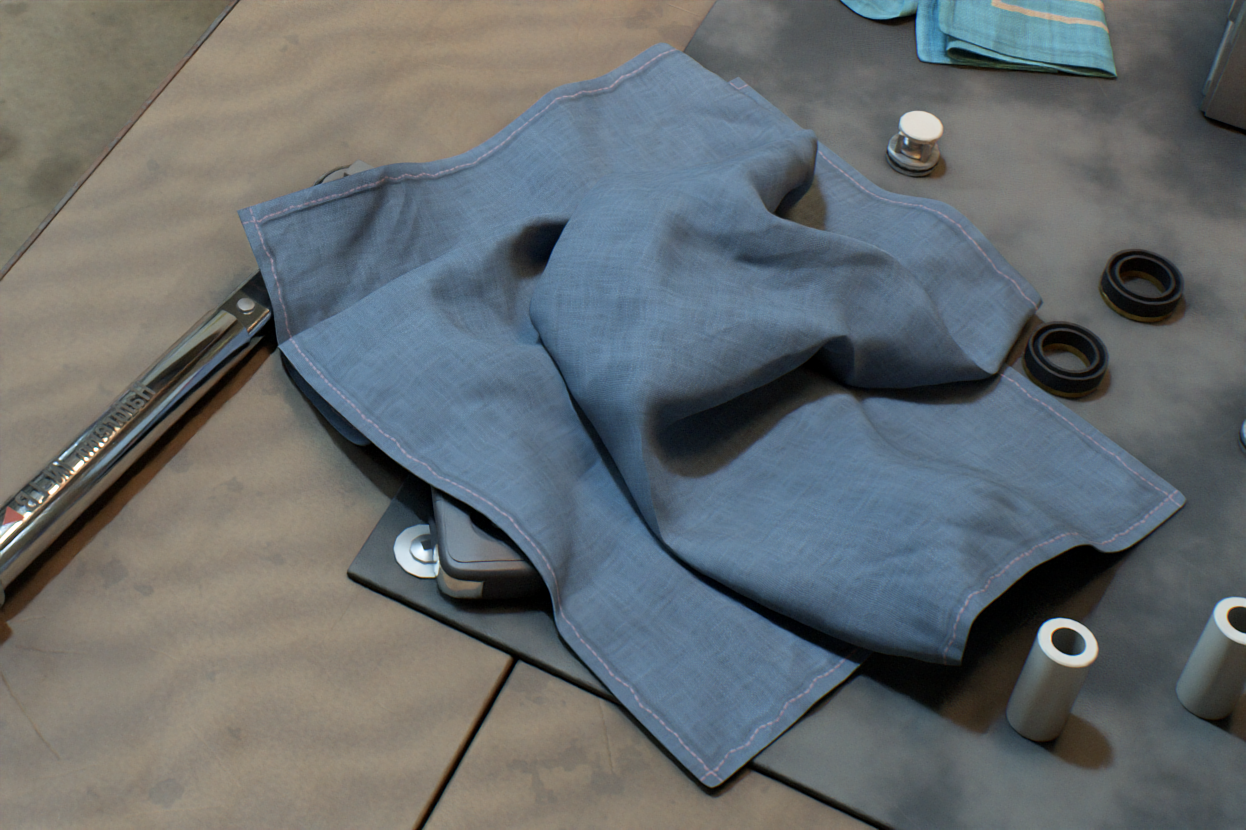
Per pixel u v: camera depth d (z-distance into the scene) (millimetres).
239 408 924
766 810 818
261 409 925
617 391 881
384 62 1056
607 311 899
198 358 912
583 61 1062
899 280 921
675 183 932
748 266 919
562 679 849
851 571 846
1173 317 969
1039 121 1042
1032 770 828
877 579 841
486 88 1048
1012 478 904
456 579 854
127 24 2404
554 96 1023
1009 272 959
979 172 1020
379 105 1038
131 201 995
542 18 1080
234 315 934
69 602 863
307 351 926
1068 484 909
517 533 857
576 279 912
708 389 883
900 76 1057
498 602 865
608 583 871
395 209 971
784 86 1050
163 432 900
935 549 835
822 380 916
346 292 956
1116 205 1010
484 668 851
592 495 895
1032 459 916
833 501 869
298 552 881
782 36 1072
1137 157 1030
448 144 1024
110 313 954
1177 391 944
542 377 905
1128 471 915
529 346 915
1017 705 833
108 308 955
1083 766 830
